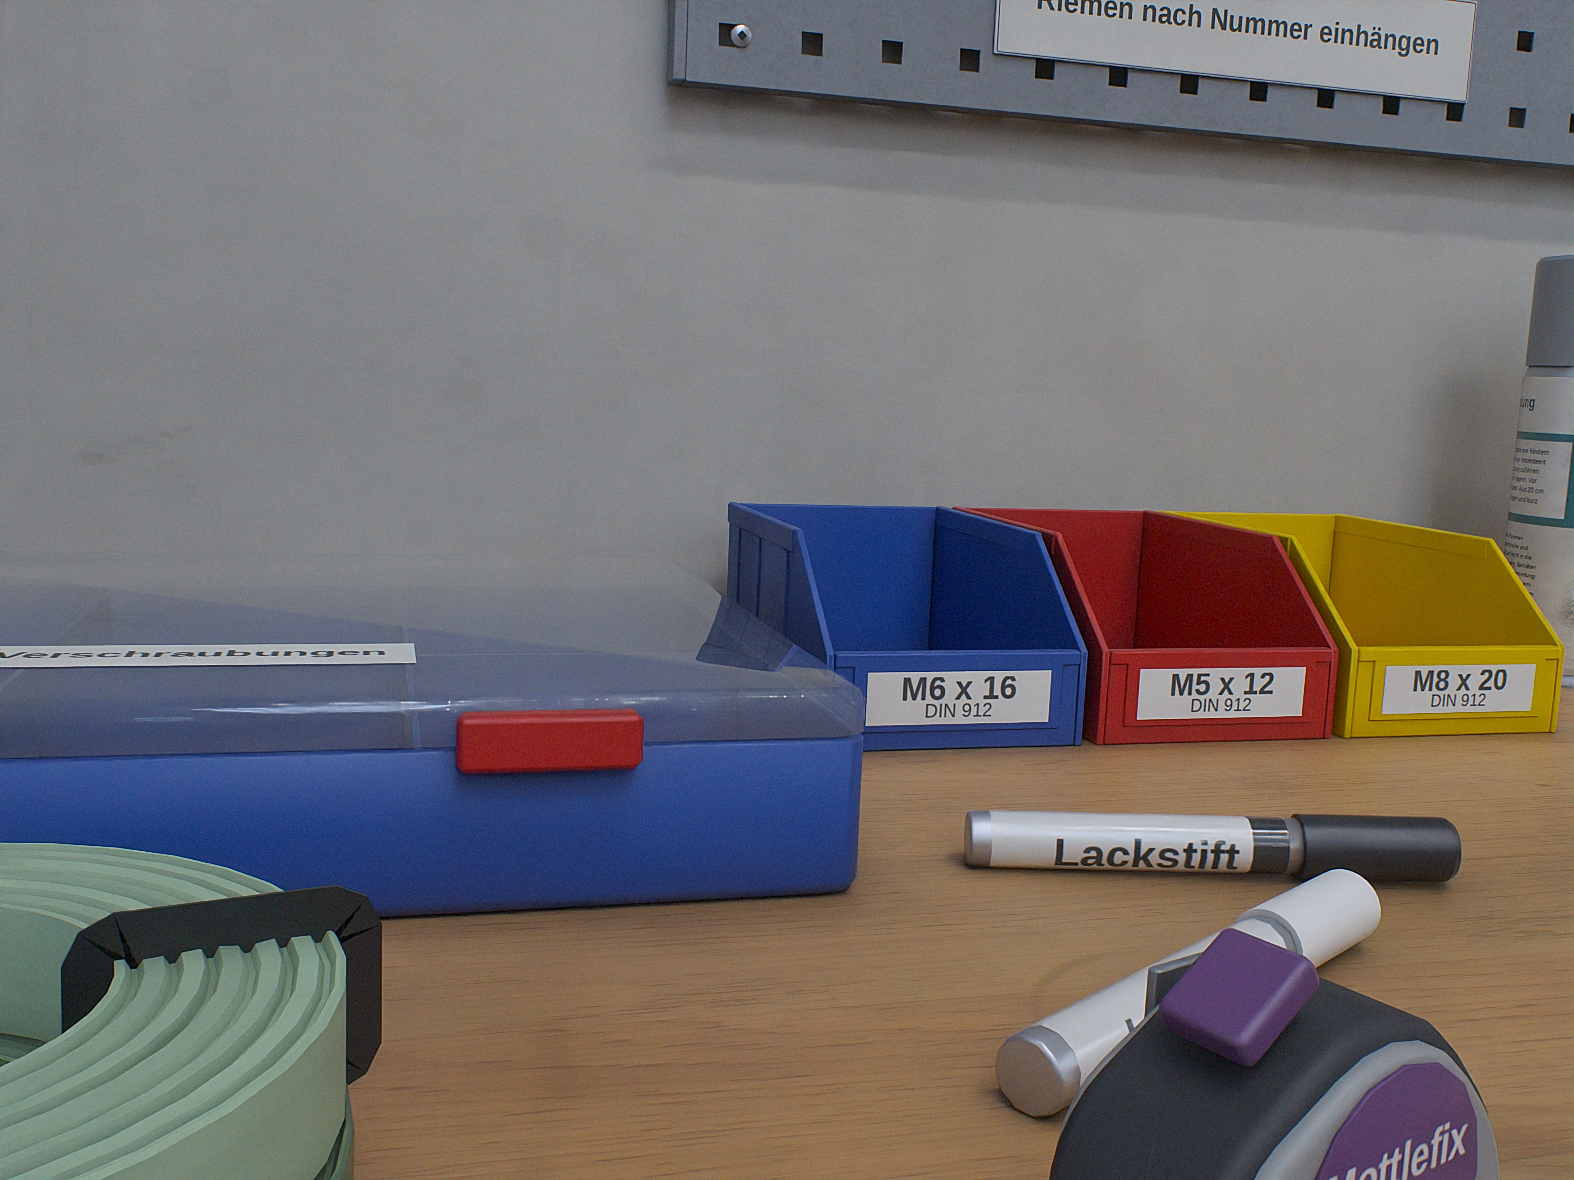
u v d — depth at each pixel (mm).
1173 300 764
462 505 684
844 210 712
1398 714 602
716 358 705
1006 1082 281
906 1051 303
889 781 506
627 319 692
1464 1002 340
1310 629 604
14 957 226
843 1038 308
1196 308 768
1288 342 785
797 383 718
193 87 630
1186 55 723
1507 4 768
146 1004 195
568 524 698
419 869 360
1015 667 554
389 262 661
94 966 207
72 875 241
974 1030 315
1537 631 632
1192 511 784
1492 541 659
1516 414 829
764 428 717
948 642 691
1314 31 739
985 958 354
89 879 239
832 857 389
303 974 207
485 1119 269
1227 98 735
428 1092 278
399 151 655
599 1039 303
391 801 356
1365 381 800
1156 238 756
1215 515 745
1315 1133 178
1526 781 543
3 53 610
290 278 651
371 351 664
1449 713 608
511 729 352
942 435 741
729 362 708
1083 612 579
